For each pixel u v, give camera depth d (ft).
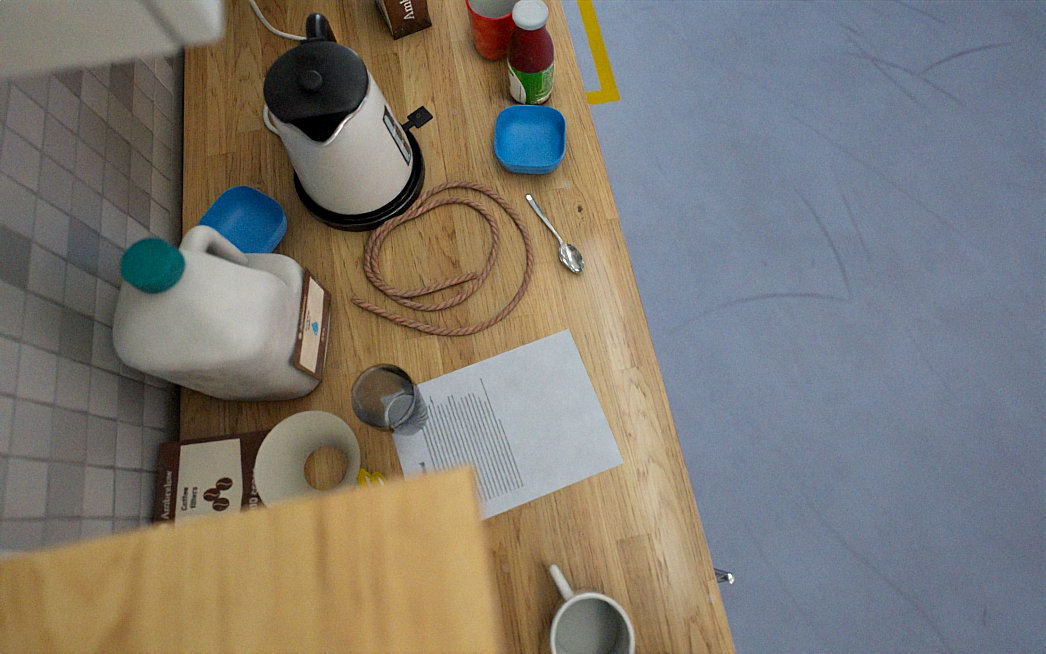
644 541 2.469
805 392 5.664
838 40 7.111
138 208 2.709
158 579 0.928
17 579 0.928
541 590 2.407
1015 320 5.905
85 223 2.329
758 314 5.932
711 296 5.999
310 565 0.934
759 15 7.245
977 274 6.075
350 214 2.876
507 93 3.245
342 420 2.426
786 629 4.981
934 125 6.695
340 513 0.961
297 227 2.968
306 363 2.469
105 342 2.320
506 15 3.032
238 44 3.364
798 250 6.171
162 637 0.901
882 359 5.772
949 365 5.751
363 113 2.429
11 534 1.753
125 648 0.896
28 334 1.951
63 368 2.077
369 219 2.918
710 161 6.540
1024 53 7.039
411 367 2.723
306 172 2.635
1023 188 6.416
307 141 2.388
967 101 6.806
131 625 0.906
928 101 6.807
